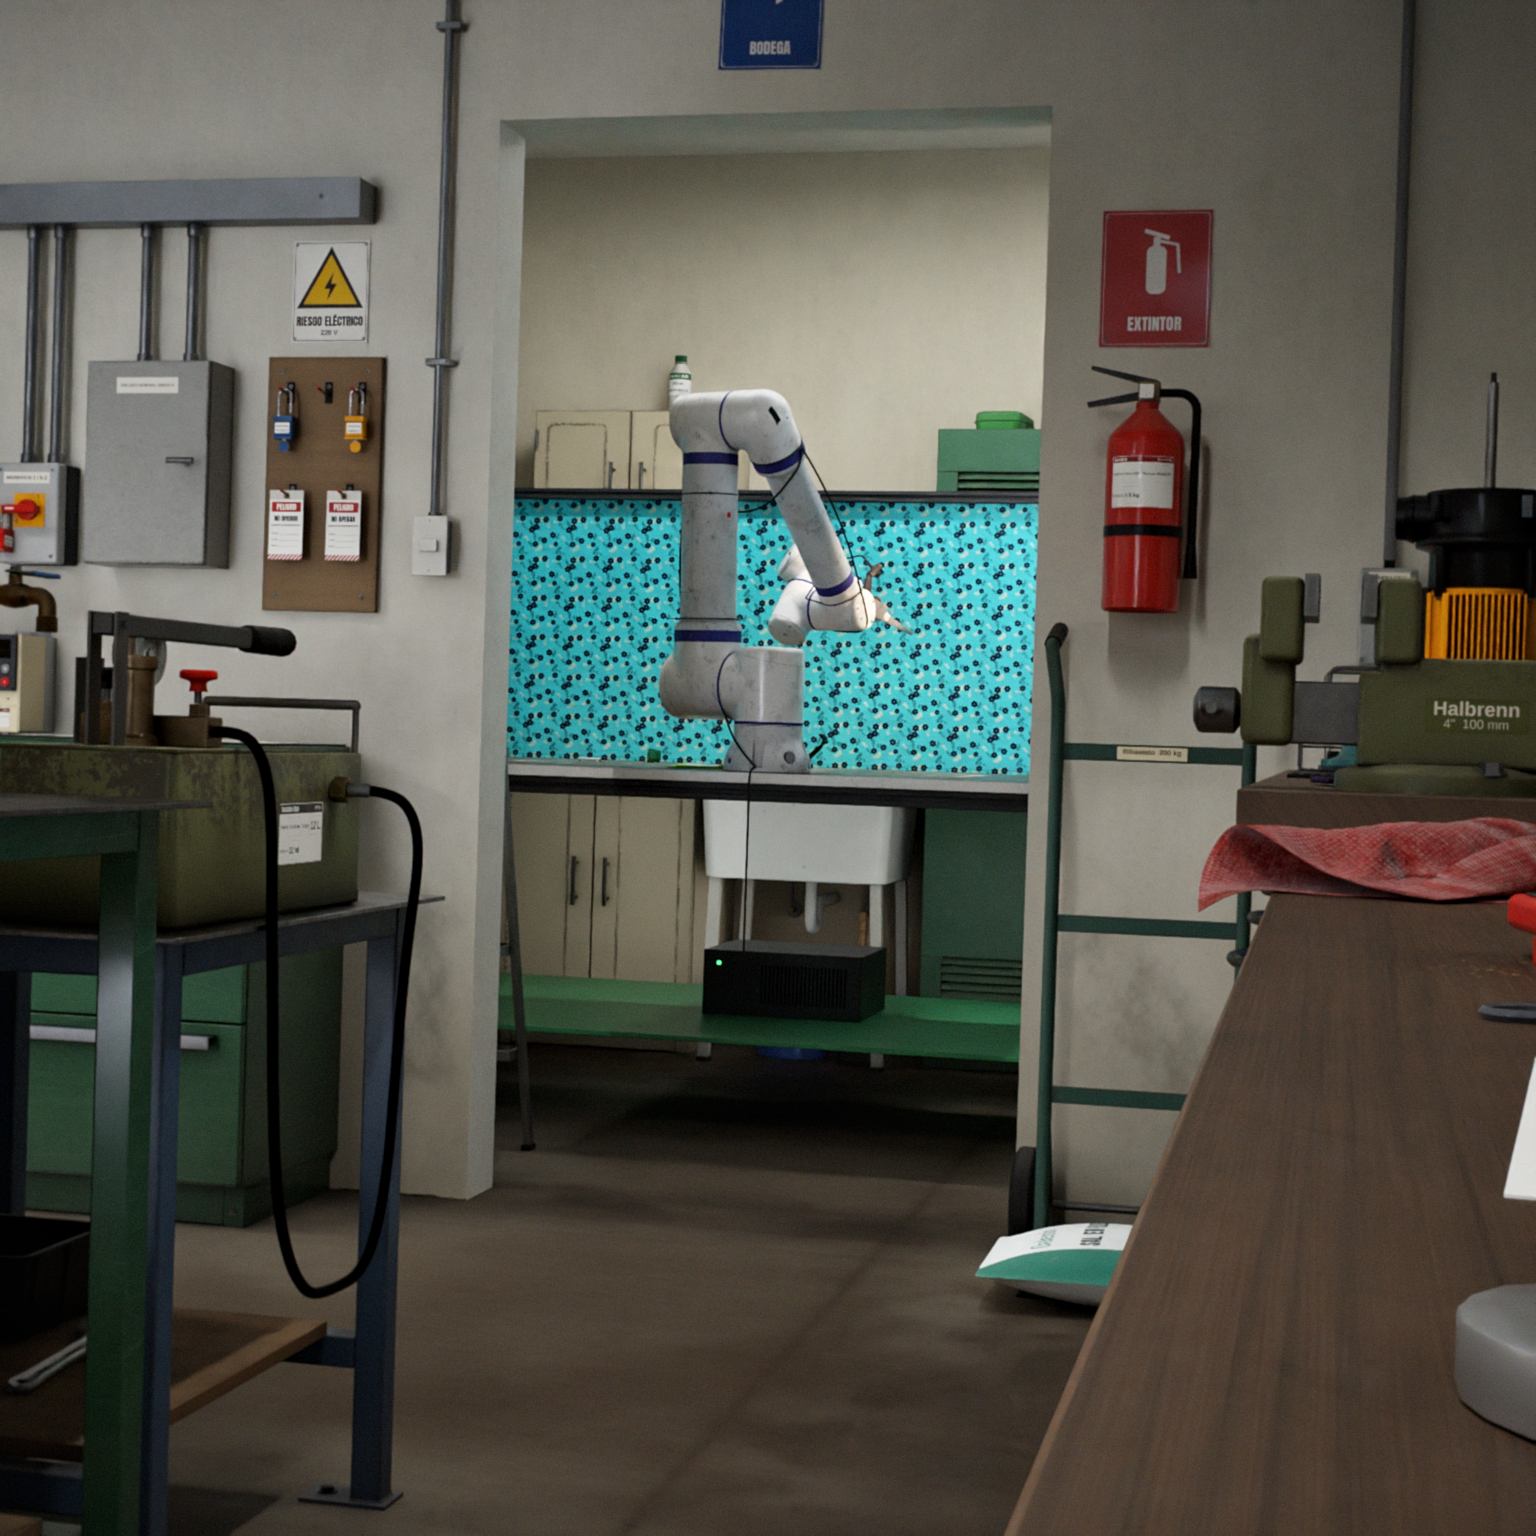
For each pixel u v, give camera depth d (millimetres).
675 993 6431
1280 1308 330
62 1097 4419
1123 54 4427
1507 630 3064
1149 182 4418
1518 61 4273
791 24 4562
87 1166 4408
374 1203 2858
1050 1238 4015
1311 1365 300
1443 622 3073
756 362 7407
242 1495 2886
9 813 1848
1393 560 4284
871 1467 3079
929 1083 6544
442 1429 3184
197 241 4798
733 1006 5979
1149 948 4426
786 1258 4294
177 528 4729
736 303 7420
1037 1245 3983
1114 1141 4443
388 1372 2873
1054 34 4455
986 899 6746
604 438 7225
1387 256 4325
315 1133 4672
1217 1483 250
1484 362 4289
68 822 1994
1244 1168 440
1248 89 4377
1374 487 4332
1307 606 1704
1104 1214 4448
